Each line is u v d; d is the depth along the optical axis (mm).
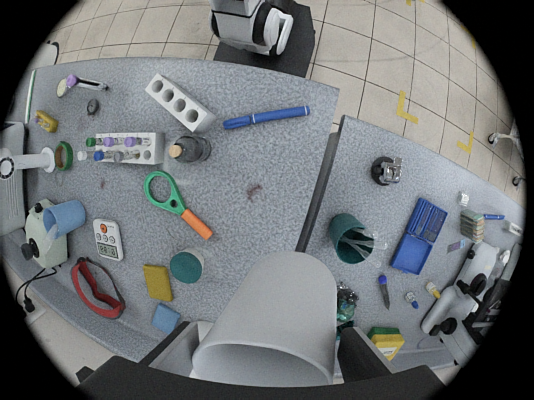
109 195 410
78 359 319
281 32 821
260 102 351
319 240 512
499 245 460
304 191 373
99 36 1168
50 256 382
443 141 1121
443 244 483
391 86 1100
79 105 378
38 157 371
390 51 1049
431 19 930
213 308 438
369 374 59
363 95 1134
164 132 374
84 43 1185
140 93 363
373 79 1105
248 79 344
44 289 431
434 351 550
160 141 362
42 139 406
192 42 1153
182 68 348
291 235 390
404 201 474
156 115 369
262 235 394
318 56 1113
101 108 375
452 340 404
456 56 967
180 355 81
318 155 359
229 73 345
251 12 458
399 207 478
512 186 1078
